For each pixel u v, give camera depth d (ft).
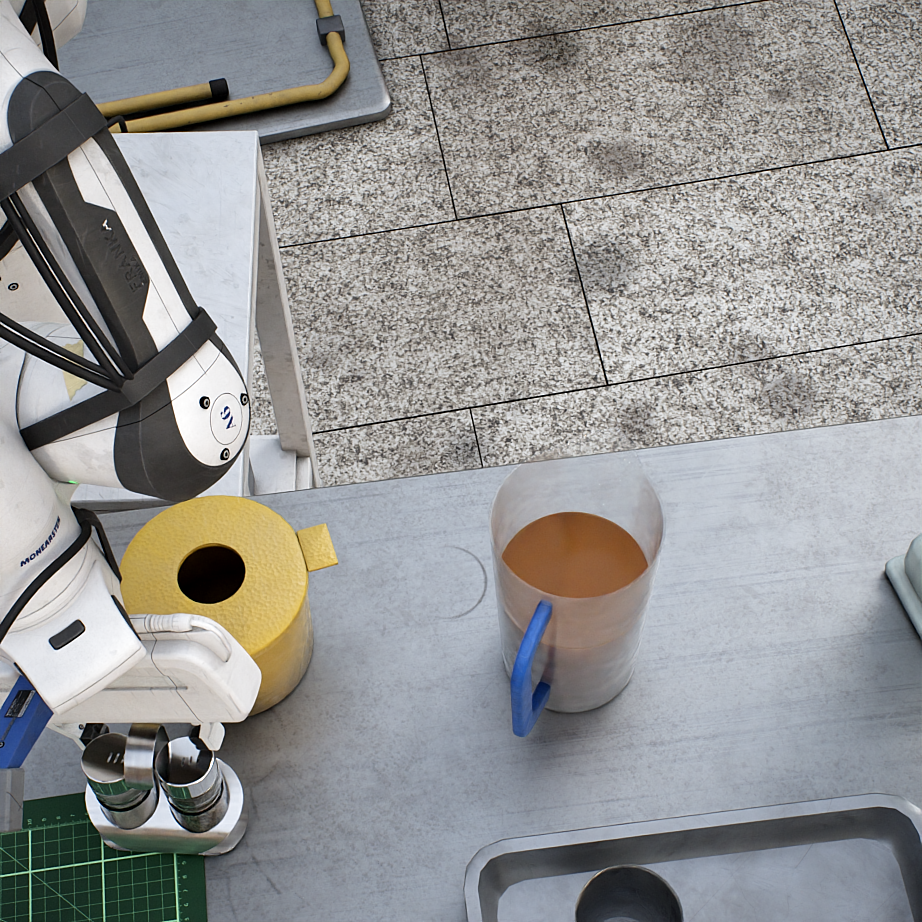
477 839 4.443
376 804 4.491
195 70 8.840
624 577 4.338
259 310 6.269
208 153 5.607
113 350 3.436
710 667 4.649
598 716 4.591
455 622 4.725
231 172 5.570
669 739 4.557
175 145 5.624
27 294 5.015
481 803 4.487
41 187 3.338
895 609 4.718
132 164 5.591
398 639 4.705
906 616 4.708
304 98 8.680
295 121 8.677
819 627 4.698
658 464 4.941
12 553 3.582
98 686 3.668
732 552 4.807
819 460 4.937
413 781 4.518
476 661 4.670
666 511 4.870
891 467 4.922
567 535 4.396
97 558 3.796
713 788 4.494
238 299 5.342
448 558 4.815
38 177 3.329
